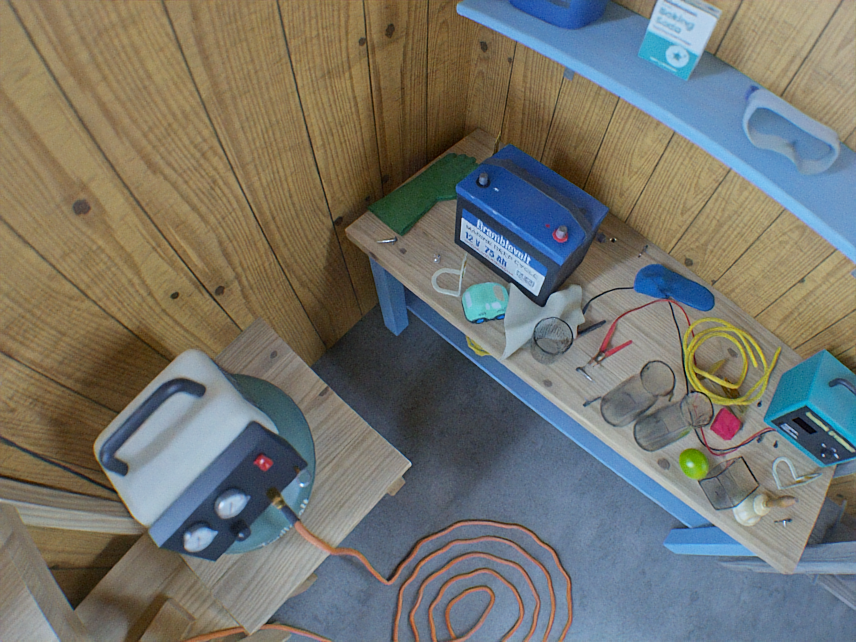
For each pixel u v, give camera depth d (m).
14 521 0.485
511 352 0.929
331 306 1.332
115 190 0.542
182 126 0.583
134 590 0.855
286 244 0.984
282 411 0.803
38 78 0.352
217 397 0.608
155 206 0.624
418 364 1.503
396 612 1.128
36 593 0.389
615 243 1.131
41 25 0.319
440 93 1.100
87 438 0.727
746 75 0.701
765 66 0.665
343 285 1.317
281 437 0.707
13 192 0.396
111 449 0.479
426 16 0.865
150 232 0.643
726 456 0.899
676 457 0.889
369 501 0.889
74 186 0.476
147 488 0.525
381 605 1.132
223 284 0.878
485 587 1.185
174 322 0.808
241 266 0.896
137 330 0.728
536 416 1.466
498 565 1.230
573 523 1.313
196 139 0.620
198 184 0.677
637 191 1.069
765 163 0.580
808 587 1.246
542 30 0.665
